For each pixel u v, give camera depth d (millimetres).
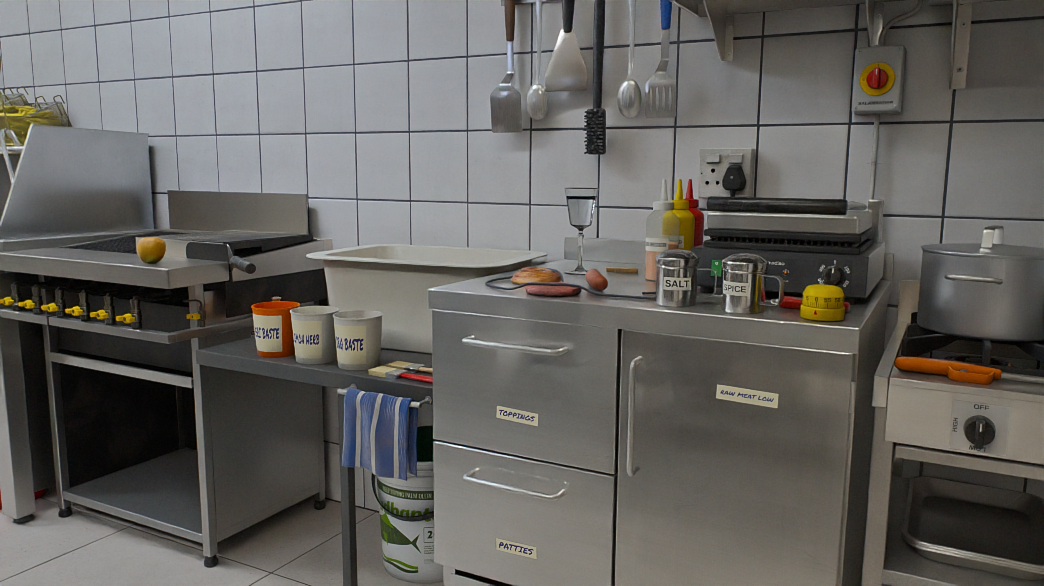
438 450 1631
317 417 2573
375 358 1825
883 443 1272
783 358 1281
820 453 1274
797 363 1272
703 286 1555
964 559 1293
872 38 1745
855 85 1710
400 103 2356
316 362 1859
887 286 1681
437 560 1671
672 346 1366
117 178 2747
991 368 1236
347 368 1808
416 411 1663
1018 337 1311
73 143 2601
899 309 1714
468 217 2300
